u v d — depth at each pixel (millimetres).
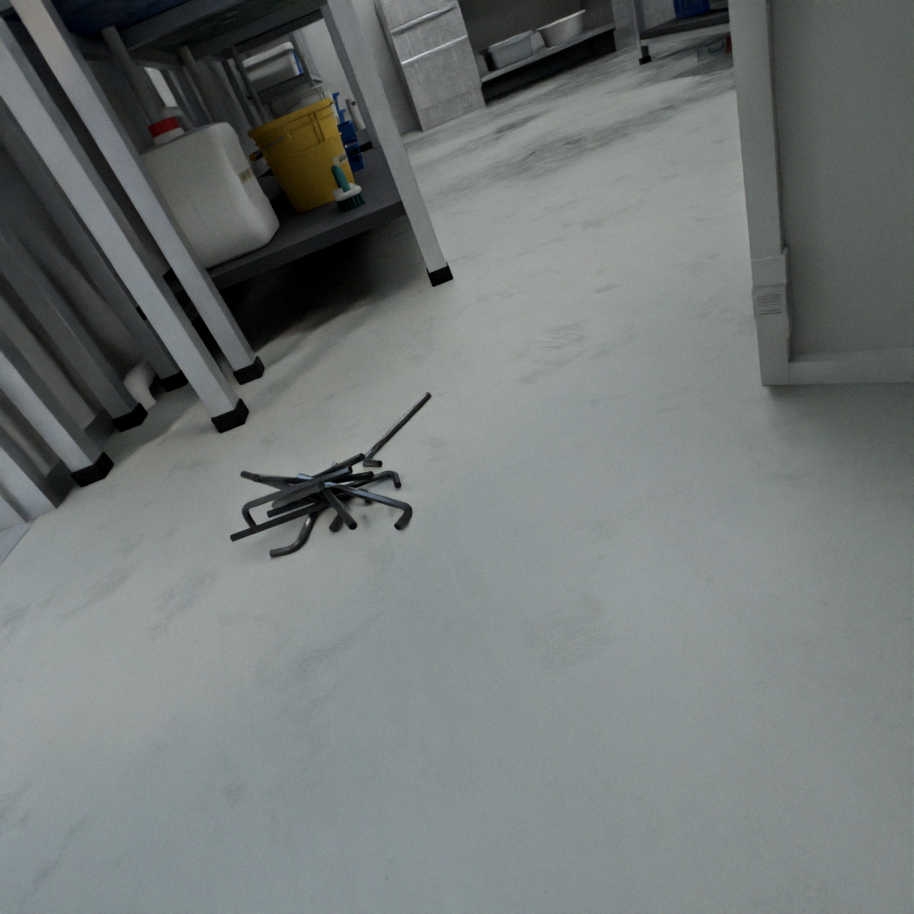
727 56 2487
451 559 576
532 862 344
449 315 1123
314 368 1139
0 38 741
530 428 715
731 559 466
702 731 370
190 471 948
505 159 2304
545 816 361
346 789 419
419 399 858
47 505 1002
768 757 346
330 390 1024
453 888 347
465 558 570
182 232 1082
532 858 345
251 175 1386
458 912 336
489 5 4695
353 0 4565
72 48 923
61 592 777
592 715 402
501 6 4709
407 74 4275
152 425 1189
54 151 804
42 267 1215
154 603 685
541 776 381
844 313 565
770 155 503
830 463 511
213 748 488
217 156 1224
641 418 656
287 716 489
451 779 400
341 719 469
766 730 358
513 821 365
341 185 1314
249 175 1367
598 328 869
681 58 2923
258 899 379
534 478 634
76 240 1164
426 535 618
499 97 4707
